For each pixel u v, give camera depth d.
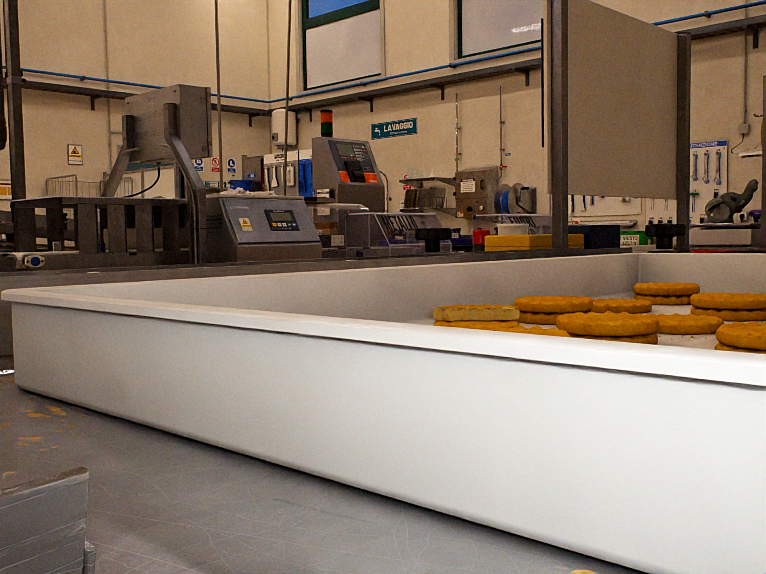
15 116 3.462
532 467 0.172
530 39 8.914
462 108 9.520
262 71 11.887
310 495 0.210
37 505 0.106
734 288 0.725
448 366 0.186
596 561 0.165
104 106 10.156
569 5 2.024
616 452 0.158
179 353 0.266
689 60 2.458
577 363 0.158
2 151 9.292
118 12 10.249
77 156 9.919
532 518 0.172
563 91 1.960
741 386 0.140
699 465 0.146
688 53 2.451
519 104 8.967
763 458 0.139
